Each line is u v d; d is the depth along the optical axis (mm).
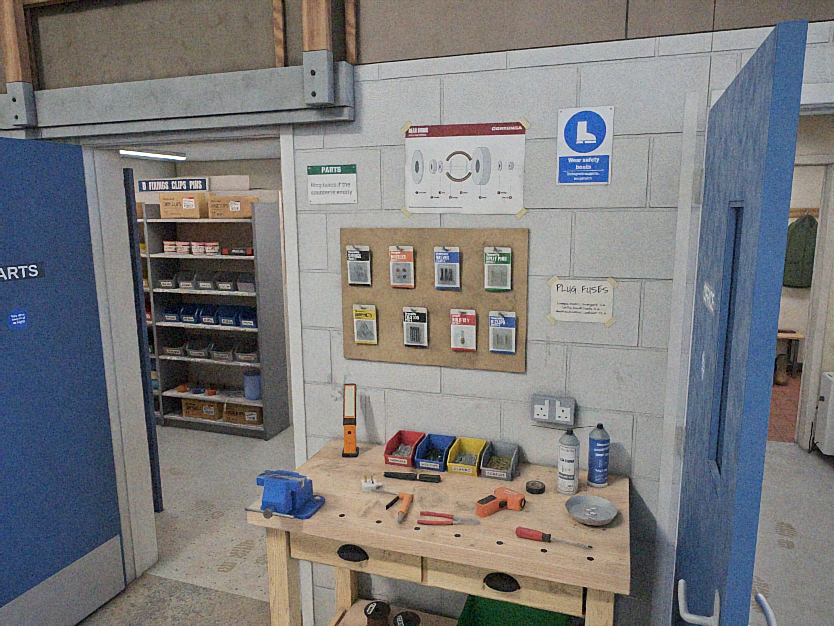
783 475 4041
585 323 1999
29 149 2316
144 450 2993
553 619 2063
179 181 4980
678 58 1782
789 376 6361
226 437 4804
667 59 1792
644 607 2098
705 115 1782
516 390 2117
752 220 1018
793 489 3842
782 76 913
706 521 1355
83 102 2434
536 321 2051
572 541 1646
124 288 2821
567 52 1876
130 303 2860
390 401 2287
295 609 1953
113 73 2435
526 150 1967
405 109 2075
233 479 4056
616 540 1649
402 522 1753
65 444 2533
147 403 3508
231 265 4958
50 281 2428
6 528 2312
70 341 2528
